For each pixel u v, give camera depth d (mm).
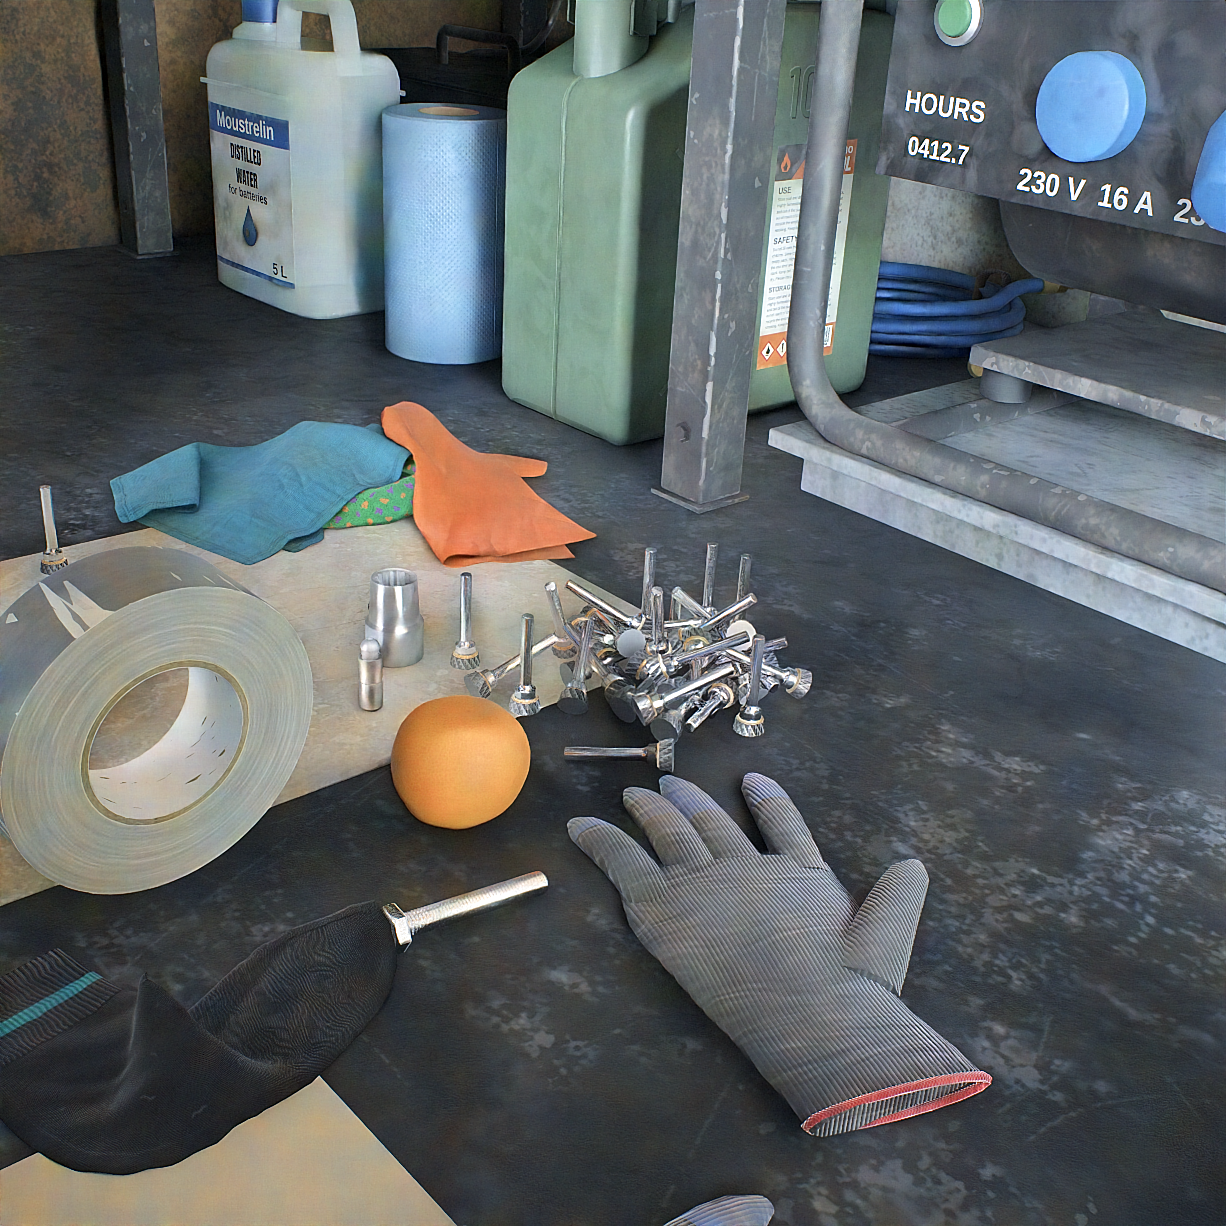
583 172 1033
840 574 907
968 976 567
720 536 951
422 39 1766
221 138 1380
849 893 597
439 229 1215
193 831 593
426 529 907
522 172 1084
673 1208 459
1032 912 606
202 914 577
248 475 974
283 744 608
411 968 555
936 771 703
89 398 1135
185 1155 464
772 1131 490
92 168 1565
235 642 569
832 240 933
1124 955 584
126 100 1489
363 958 551
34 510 932
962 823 663
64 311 1355
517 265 1116
